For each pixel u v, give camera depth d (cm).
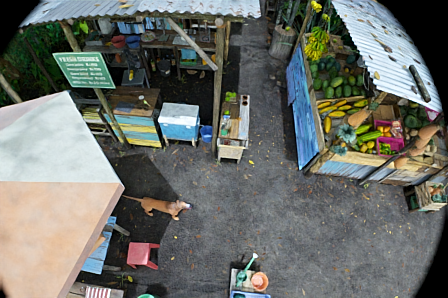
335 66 347.3
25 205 106.5
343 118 307.3
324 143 288.6
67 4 159.5
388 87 143.3
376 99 194.2
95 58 207.4
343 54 359.4
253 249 297.6
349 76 329.8
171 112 322.5
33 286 96.0
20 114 141.0
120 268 279.5
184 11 138.8
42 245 104.6
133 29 530.4
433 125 193.8
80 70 222.6
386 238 304.3
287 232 309.4
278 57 502.3
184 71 472.9
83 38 532.0
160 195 332.9
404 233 307.3
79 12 143.7
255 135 391.6
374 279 276.2
